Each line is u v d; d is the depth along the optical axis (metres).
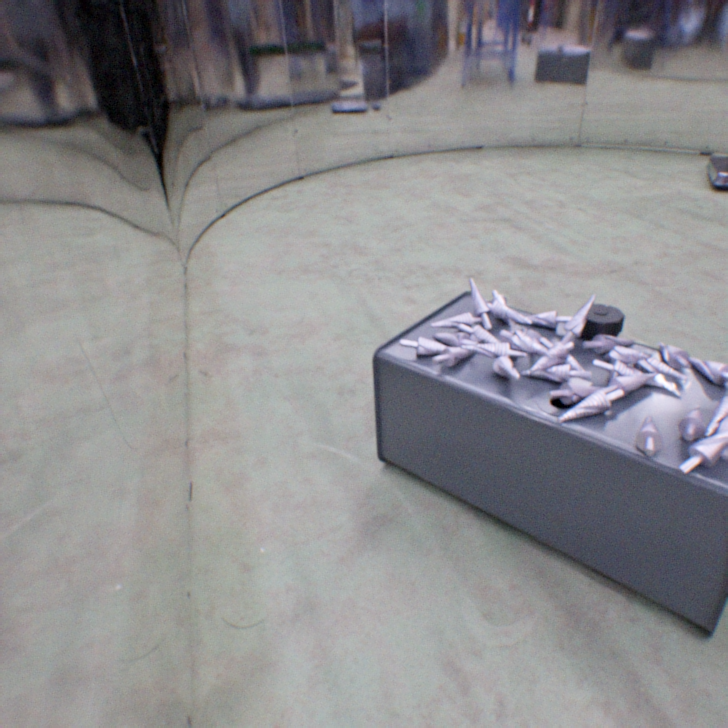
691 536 0.730
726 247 1.914
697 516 0.713
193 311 1.717
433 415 0.947
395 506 1.019
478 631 0.814
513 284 1.763
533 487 0.870
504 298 1.066
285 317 1.655
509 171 2.857
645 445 0.717
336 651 0.799
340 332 1.563
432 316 1.076
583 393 0.819
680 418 0.790
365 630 0.823
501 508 0.935
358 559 0.927
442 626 0.822
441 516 0.995
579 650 0.784
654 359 0.869
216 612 0.860
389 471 1.095
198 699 0.756
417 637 0.810
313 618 0.843
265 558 0.938
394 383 0.977
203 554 0.952
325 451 1.153
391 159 3.194
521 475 0.875
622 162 2.880
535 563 0.904
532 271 1.837
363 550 0.942
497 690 0.745
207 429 1.233
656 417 0.794
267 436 1.203
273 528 0.991
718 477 0.694
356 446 1.161
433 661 0.781
